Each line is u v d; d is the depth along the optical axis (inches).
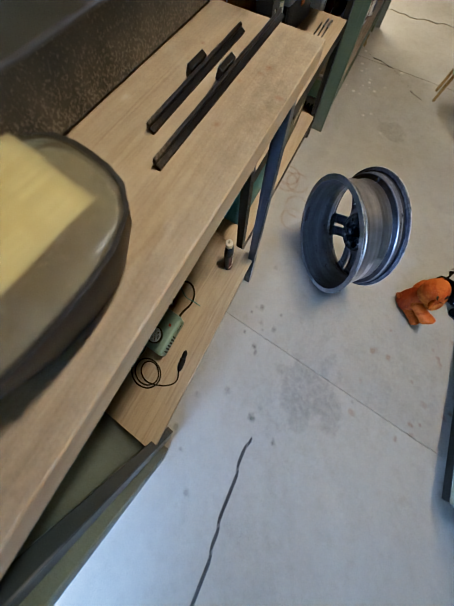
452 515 33.03
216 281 35.64
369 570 30.84
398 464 35.07
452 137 60.59
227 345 40.86
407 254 47.97
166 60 12.54
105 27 9.93
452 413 37.65
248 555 31.17
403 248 30.03
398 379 39.35
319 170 55.75
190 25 13.83
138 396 29.82
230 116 11.04
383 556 31.36
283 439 35.97
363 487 34.00
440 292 35.52
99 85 10.73
